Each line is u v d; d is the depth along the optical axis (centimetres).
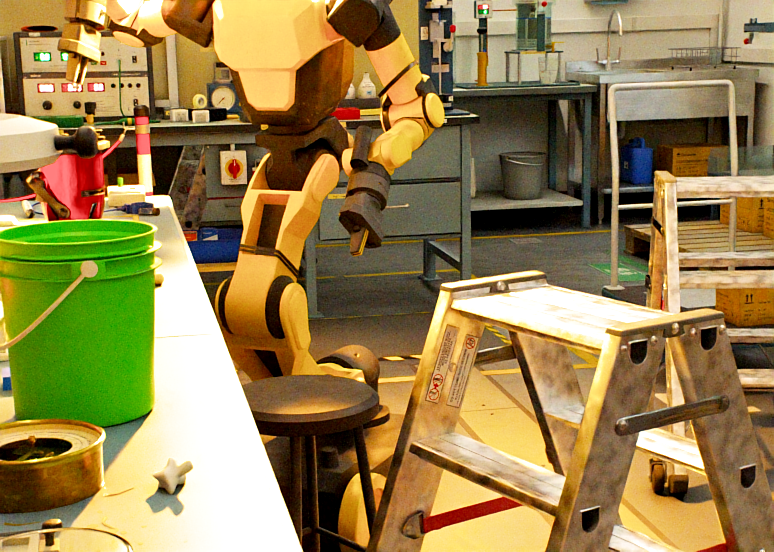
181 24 315.1
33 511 120.6
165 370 167.7
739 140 837.6
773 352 488.1
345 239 556.9
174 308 203.7
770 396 433.1
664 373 462.1
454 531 324.2
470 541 318.0
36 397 143.7
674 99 786.2
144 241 144.8
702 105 790.2
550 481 199.1
